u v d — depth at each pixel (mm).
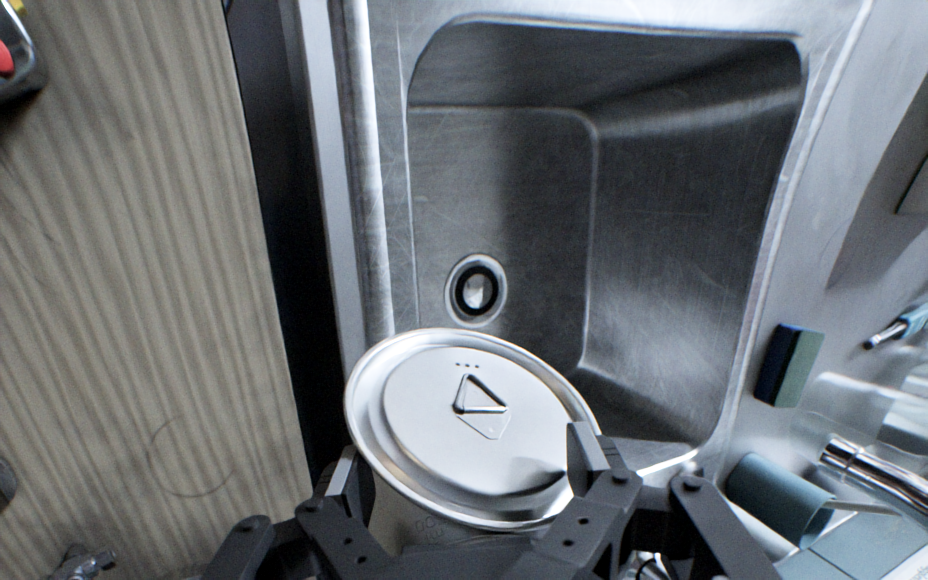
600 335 661
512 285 596
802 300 505
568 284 627
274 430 361
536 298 620
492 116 461
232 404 336
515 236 557
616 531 120
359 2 213
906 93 400
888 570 602
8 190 212
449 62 303
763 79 360
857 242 490
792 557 637
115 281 258
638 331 603
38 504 308
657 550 138
